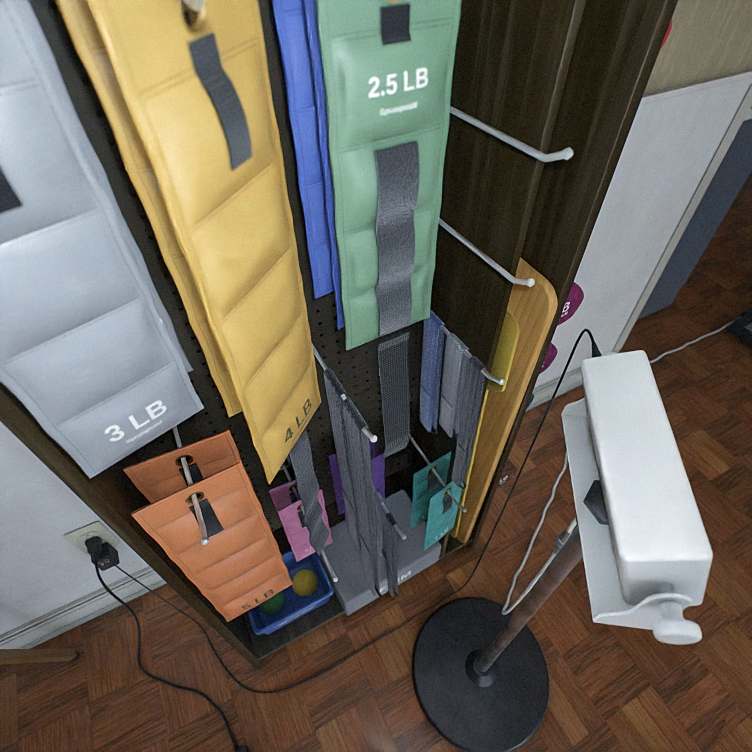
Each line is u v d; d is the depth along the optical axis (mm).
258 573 779
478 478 1080
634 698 1154
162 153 254
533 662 1186
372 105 335
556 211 630
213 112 269
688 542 350
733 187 1678
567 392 1781
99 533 1059
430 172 402
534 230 680
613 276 1393
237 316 358
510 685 1149
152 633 1245
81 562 1105
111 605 1273
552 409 1729
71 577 1125
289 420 488
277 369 433
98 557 1038
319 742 1097
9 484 856
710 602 1298
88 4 279
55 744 1094
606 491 401
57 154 267
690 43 936
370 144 362
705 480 1542
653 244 1379
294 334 452
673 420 1698
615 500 389
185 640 1235
